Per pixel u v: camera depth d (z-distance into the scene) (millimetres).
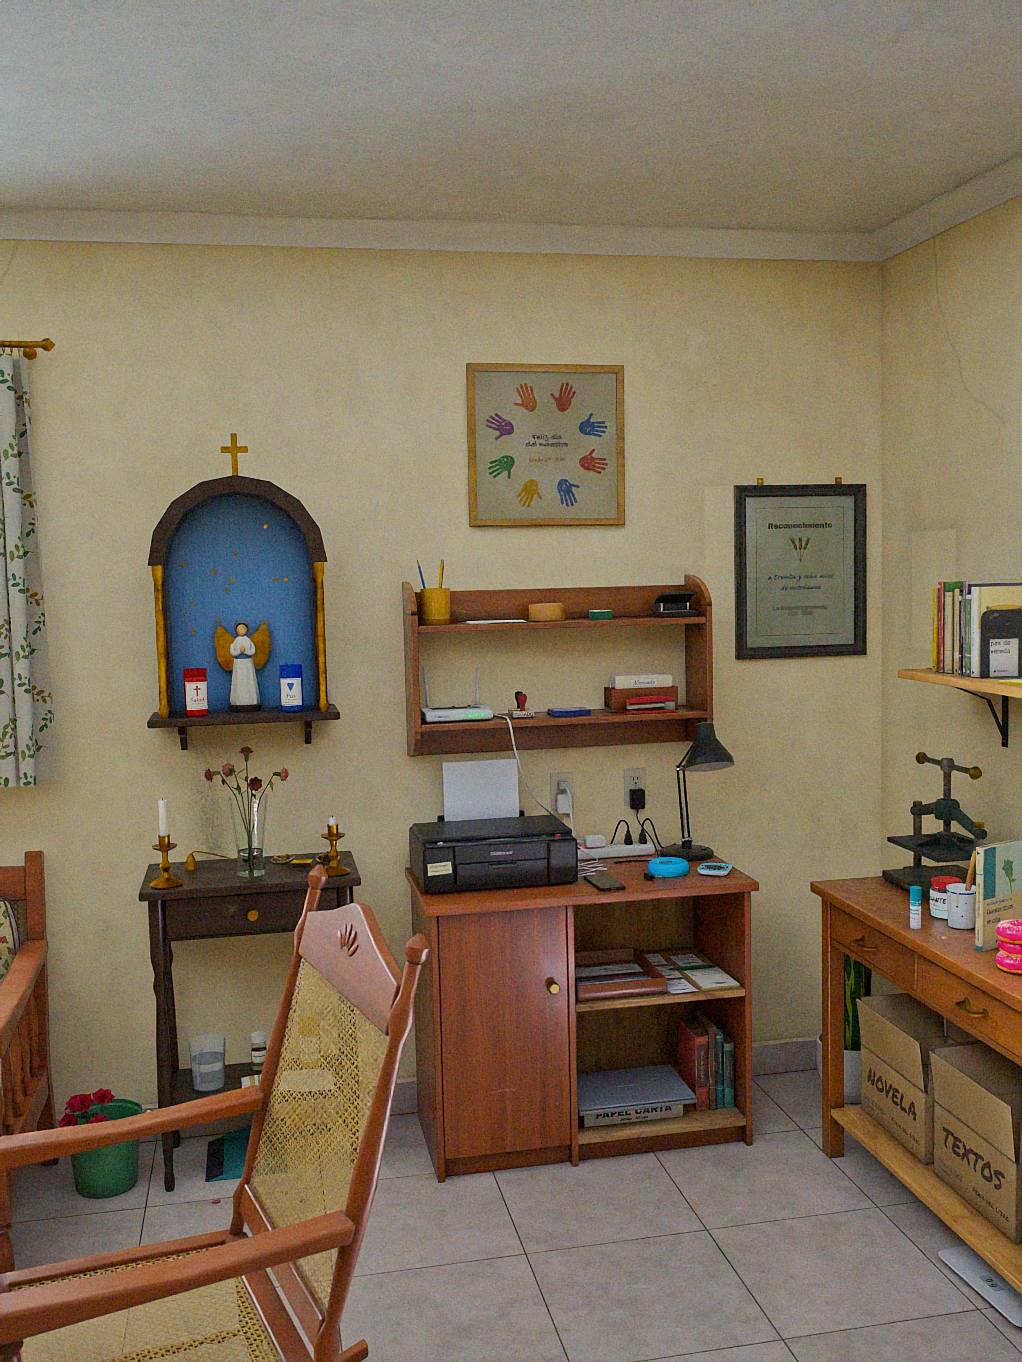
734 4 2181
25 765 3330
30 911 3385
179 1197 3271
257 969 3621
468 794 3637
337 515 3568
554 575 3706
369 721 3631
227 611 3519
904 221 3602
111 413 3427
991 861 2761
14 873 3390
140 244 3409
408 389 3581
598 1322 2692
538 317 3639
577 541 3712
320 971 2225
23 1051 3169
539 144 2887
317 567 3377
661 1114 3484
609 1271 2884
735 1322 2681
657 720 3790
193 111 2628
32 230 3346
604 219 3534
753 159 3032
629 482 3730
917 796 3752
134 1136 2239
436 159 2977
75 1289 1725
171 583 3484
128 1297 1729
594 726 3752
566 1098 3365
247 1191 2314
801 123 2788
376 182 3144
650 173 3123
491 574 3669
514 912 3297
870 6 2202
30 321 3369
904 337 3720
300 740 3596
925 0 2183
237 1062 3630
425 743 3655
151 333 3432
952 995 2759
